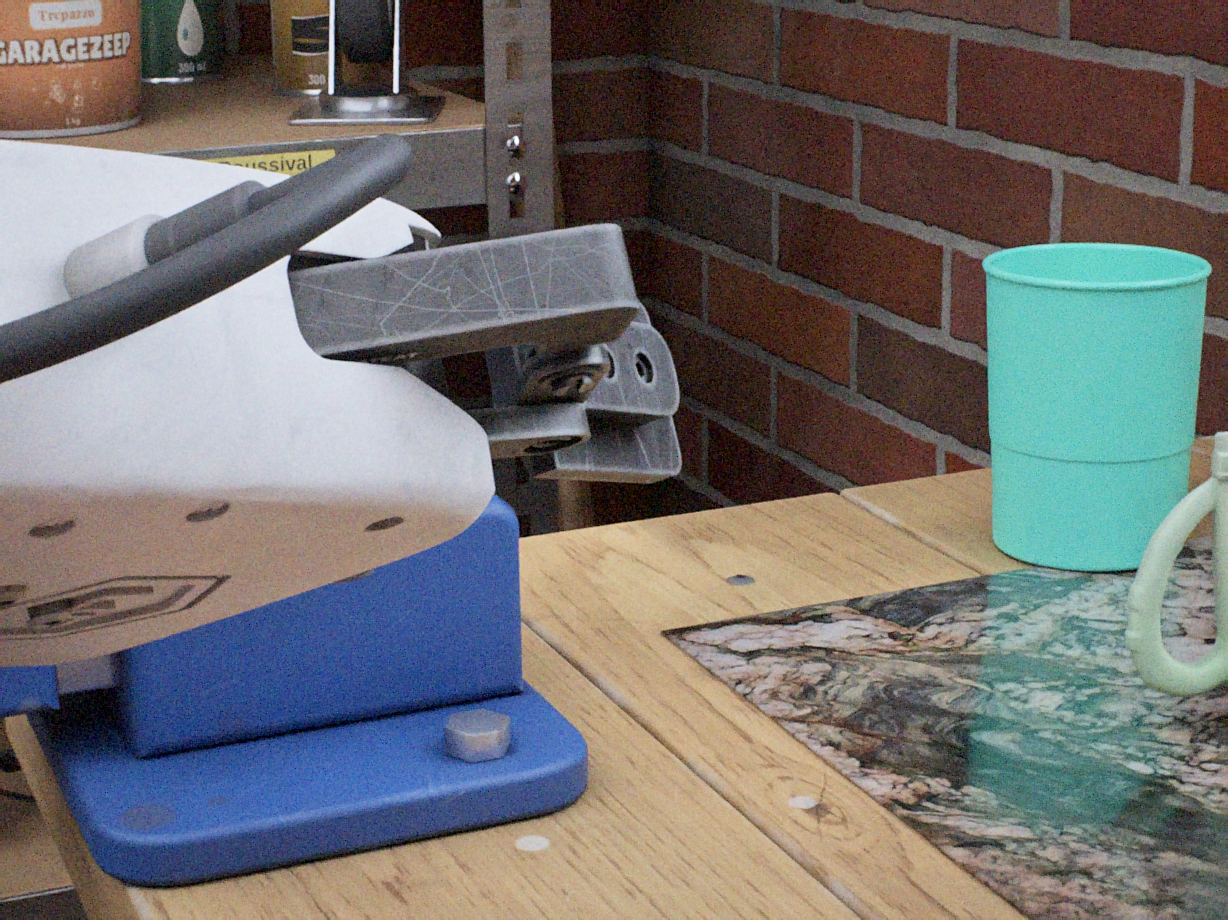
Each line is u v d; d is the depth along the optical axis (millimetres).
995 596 717
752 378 1587
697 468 1692
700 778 596
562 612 710
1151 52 1121
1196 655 666
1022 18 1223
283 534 291
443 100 1277
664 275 1703
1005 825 557
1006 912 516
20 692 549
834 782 586
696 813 568
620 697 645
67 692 571
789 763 598
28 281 251
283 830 536
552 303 297
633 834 557
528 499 1263
